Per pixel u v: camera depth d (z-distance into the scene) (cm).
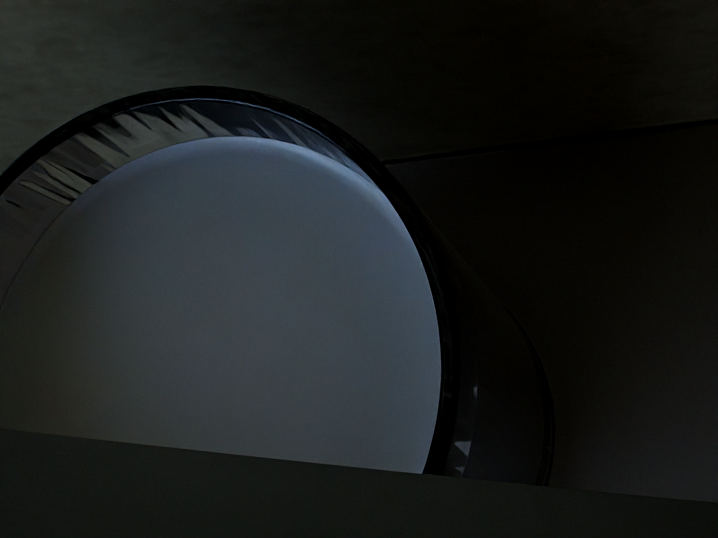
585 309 25.3
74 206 19.5
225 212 18.8
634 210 25.4
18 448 7.4
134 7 19.4
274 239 18.5
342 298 18.0
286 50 21.3
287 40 20.8
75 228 19.5
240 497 7.0
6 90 22.5
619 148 25.8
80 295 19.2
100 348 19.0
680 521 7.4
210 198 18.9
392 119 24.9
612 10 20.1
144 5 19.3
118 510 6.5
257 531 6.4
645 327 24.9
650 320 24.9
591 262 25.5
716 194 25.0
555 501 7.6
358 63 21.9
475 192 26.5
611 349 25.0
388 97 23.6
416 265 17.8
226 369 18.3
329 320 18.0
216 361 18.4
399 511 7.0
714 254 24.8
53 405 19.0
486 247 26.2
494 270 26.1
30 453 7.3
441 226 26.6
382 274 17.9
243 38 20.7
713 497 23.9
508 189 26.3
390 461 17.3
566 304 25.5
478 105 24.2
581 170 25.9
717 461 24.0
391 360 17.6
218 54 21.3
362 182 18.2
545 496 7.7
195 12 19.6
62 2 19.1
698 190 25.1
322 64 21.9
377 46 21.2
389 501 7.2
